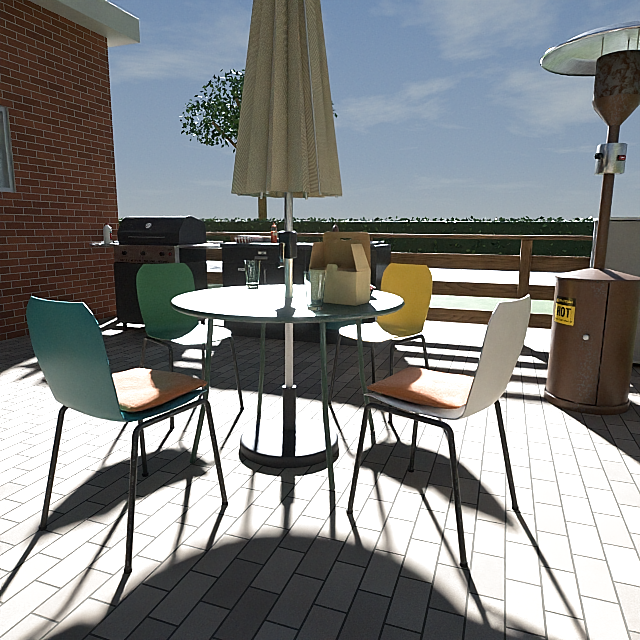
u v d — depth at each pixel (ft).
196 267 16.801
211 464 7.467
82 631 4.372
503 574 5.130
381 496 6.607
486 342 4.945
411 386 5.721
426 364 9.952
